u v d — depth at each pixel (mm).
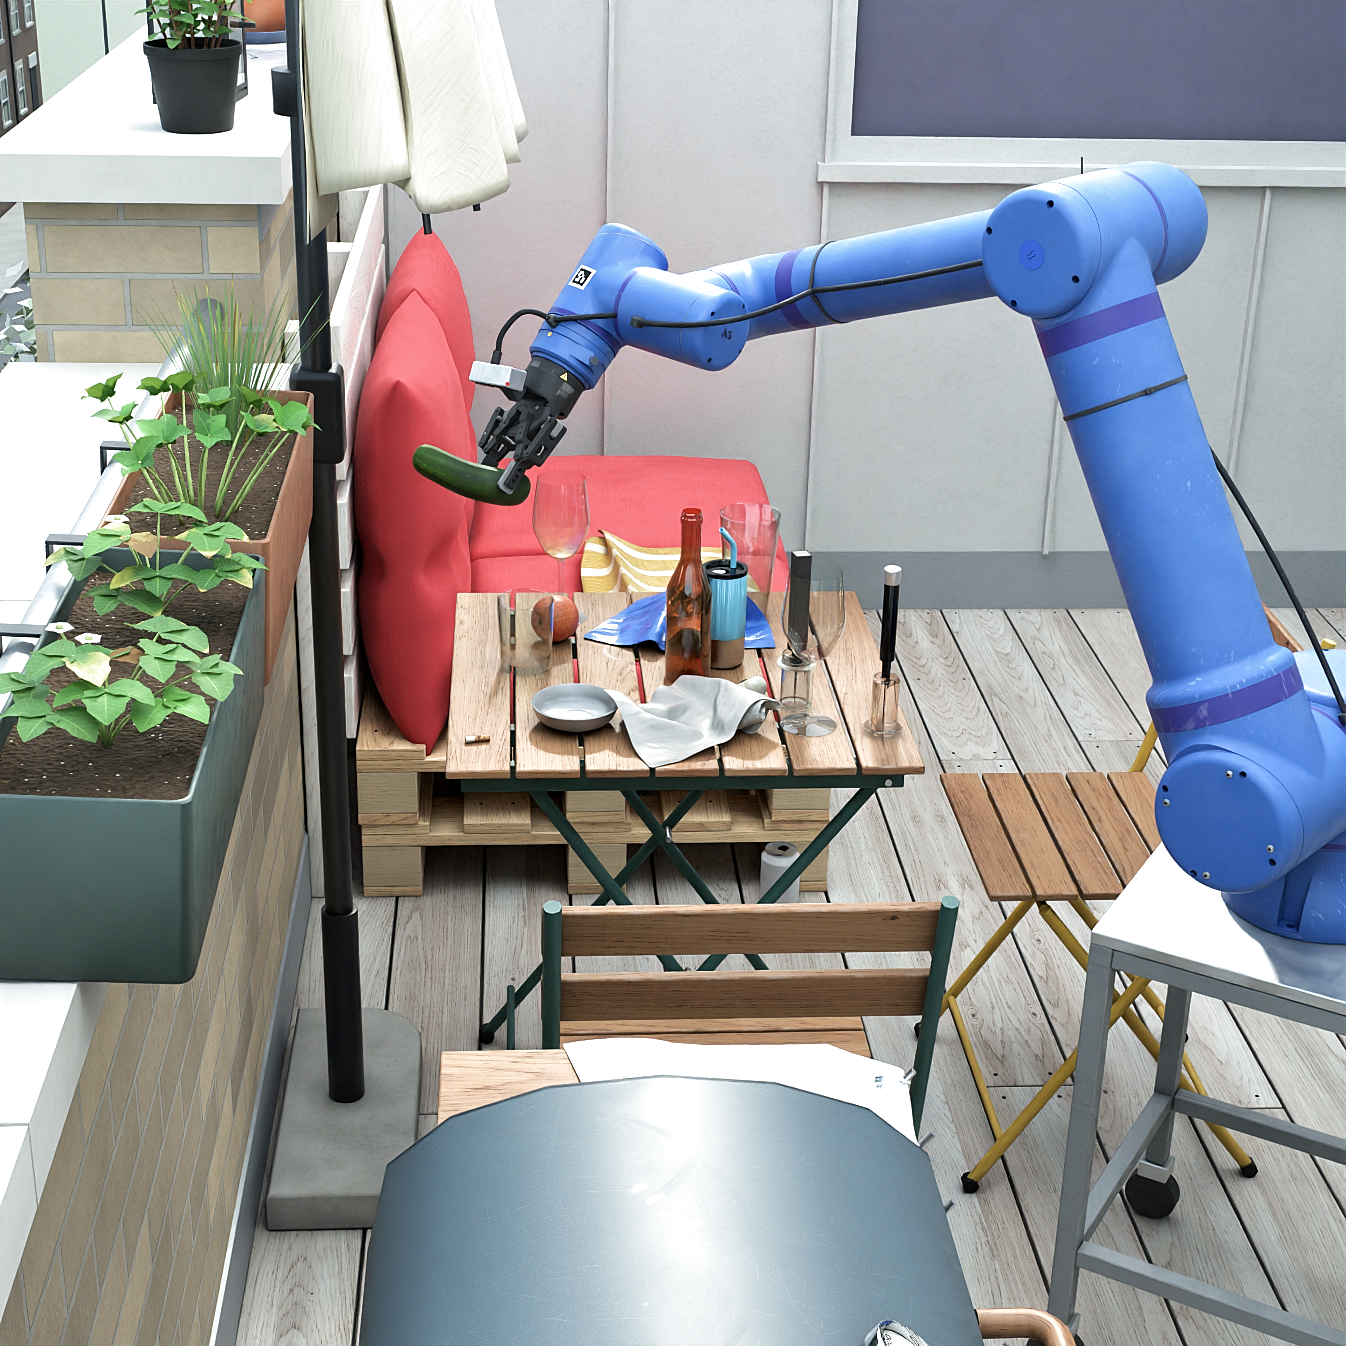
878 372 4761
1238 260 4714
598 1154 1466
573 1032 2488
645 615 2956
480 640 2912
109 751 1614
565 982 2119
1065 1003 3429
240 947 2783
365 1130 2973
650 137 4526
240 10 3363
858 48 4511
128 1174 1974
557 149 4524
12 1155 1364
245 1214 2773
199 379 2333
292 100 2475
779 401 4773
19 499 2519
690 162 4552
